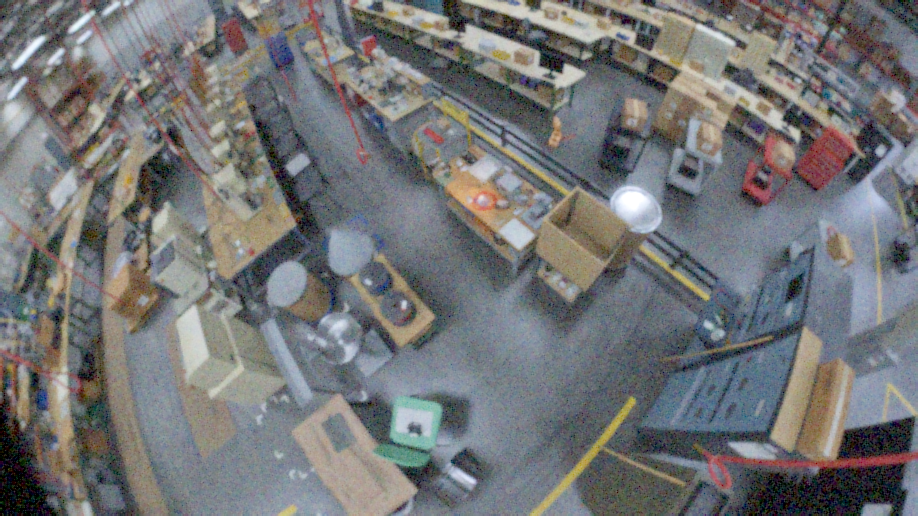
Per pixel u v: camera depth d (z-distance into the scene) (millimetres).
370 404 2532
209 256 3169
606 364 2921
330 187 4311
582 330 3160
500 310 3298
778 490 1568
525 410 2644
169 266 2013
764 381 1283
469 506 2020
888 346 1074
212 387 1736
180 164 4695
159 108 4348
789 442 857
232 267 2615
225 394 1824
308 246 3679
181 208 3953
